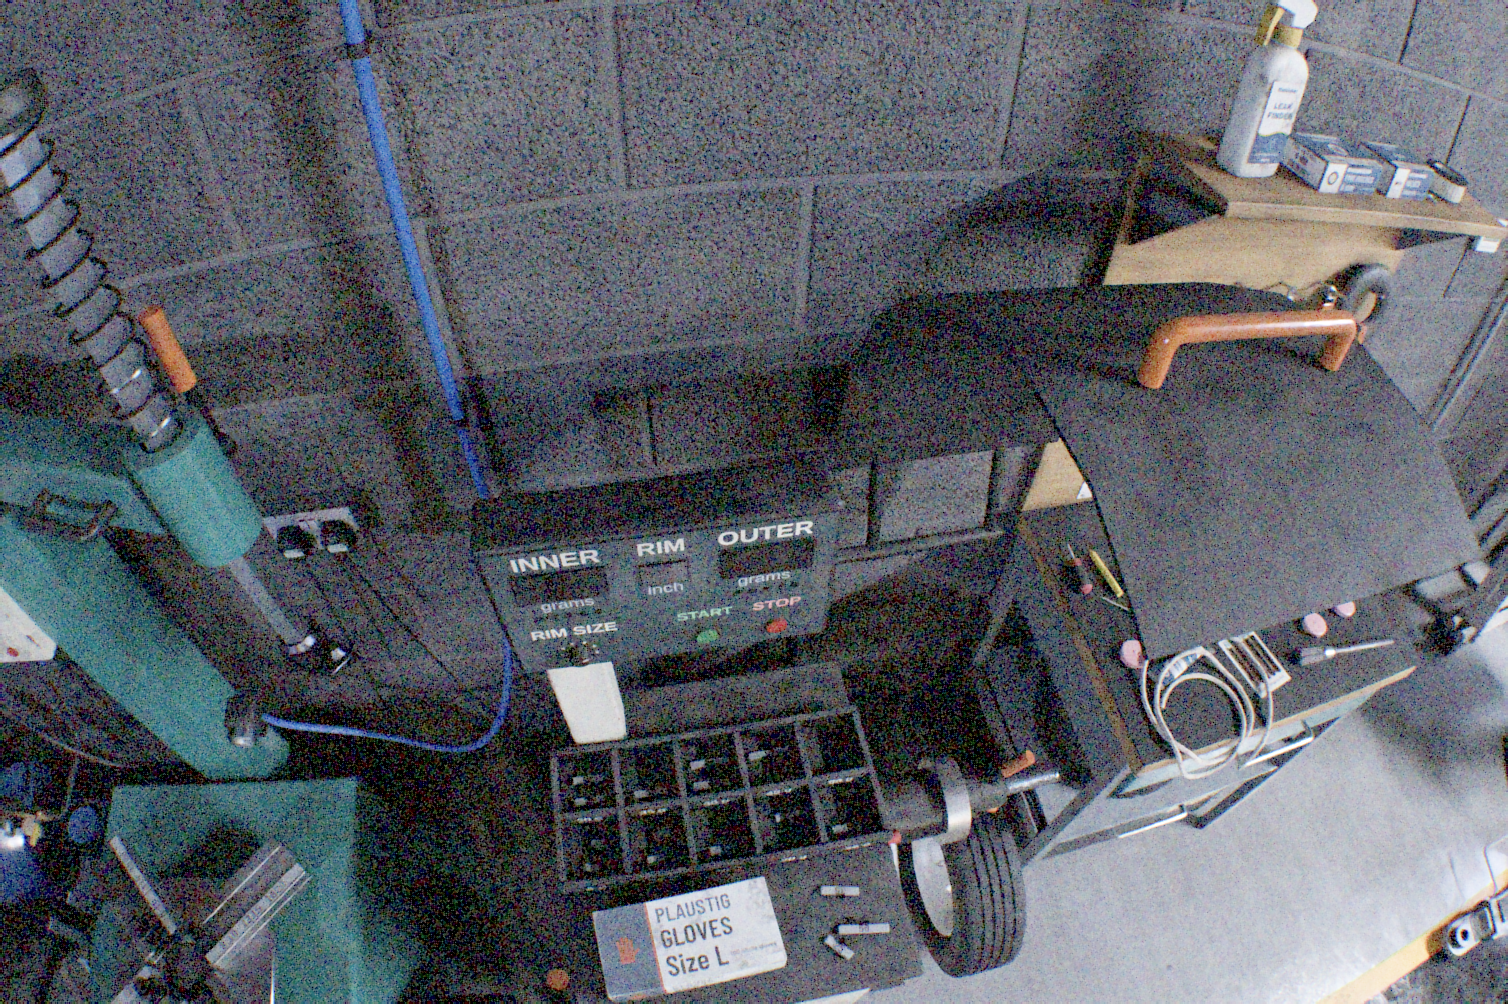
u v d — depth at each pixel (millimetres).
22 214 448
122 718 1510
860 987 959
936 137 888
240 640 1360
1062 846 1693
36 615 916
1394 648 1193
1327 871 1705
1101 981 1594
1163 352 516
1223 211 787
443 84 744
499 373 1039
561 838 1074
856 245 988
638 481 867
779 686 1288
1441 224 833
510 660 1174
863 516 1396
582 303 983
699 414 1155
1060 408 526
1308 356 576
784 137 862
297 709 1571
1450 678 2074
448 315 959
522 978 1634
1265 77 727
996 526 1270
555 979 1037
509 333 994
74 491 691
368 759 1783
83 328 536
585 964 979
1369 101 892
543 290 958
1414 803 1796
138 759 1270
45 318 805
